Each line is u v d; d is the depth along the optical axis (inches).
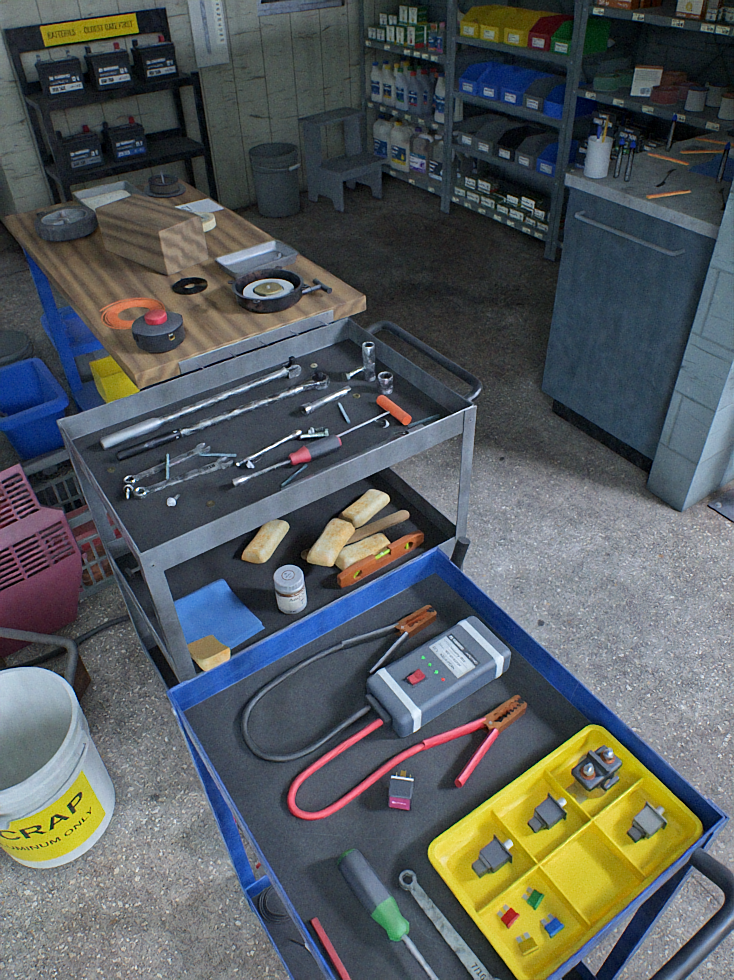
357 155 182.06
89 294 72.50
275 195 174.13
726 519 92.98
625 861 31.20
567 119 136.18
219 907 59.73
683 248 81.05
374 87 182.56
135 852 63.33
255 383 60.64
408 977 28.60
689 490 91.78
